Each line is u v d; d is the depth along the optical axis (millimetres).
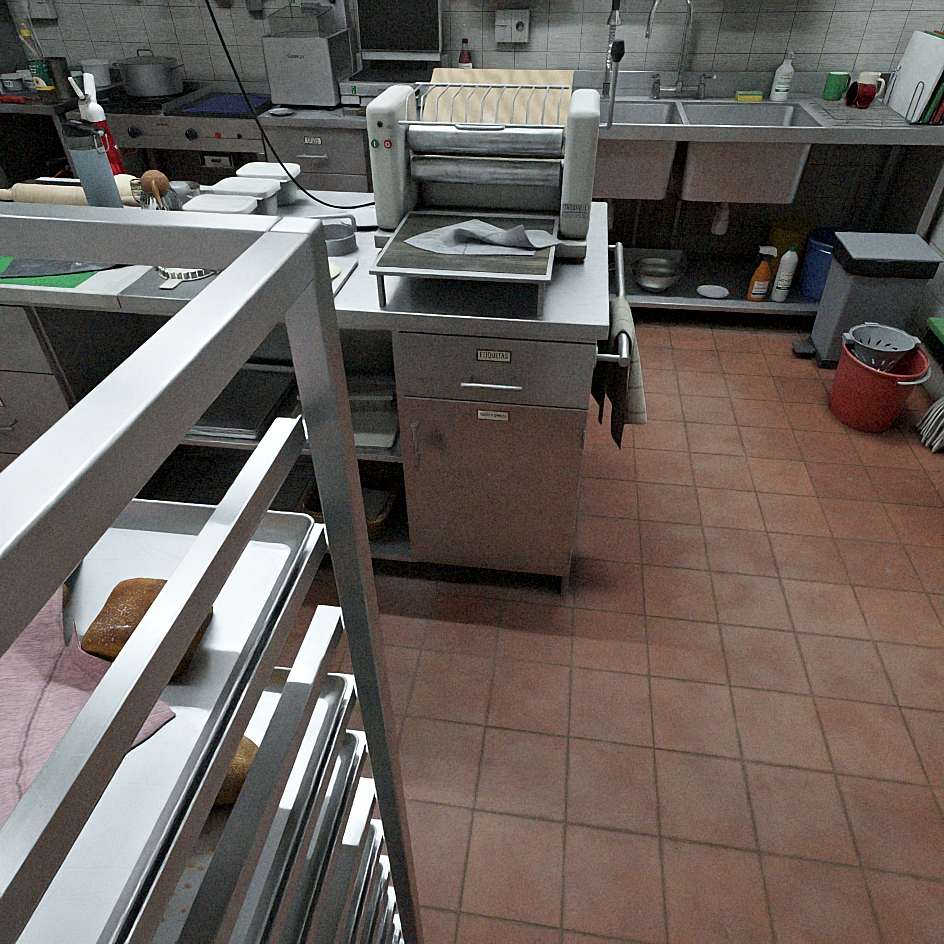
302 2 3003
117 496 227
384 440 1770
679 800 1523
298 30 2859
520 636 1872
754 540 2162
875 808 1512
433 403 1607
